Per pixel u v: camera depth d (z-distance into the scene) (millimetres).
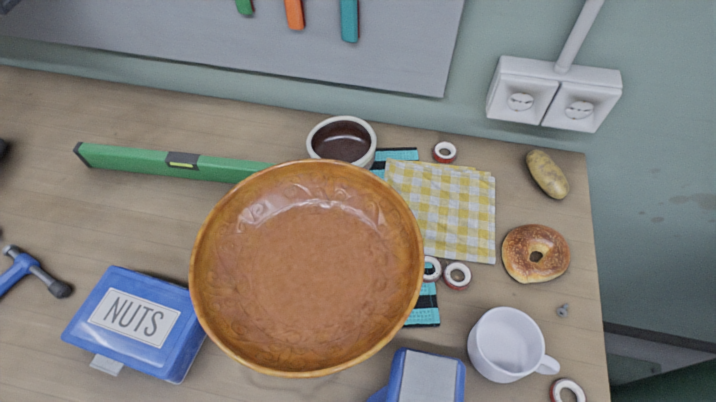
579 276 624
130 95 844
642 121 670
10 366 561
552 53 603
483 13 574
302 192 599
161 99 837
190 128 794
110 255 649
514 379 511
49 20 733
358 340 486
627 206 858
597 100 595
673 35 544
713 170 726
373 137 689
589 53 591
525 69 604
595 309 597
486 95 693
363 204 586
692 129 663
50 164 749
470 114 736
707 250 928
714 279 1023
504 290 613
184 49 723
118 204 701
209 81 808
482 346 564
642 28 545
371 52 645
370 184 573
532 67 606
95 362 514
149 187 719
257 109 820
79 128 796
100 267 639
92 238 666
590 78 592
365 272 548
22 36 783
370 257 558
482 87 681
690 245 926
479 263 637
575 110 621
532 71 601
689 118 647
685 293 1112
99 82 866
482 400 534
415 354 465
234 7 628
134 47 745
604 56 590
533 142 761
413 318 588
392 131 785
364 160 665
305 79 750
